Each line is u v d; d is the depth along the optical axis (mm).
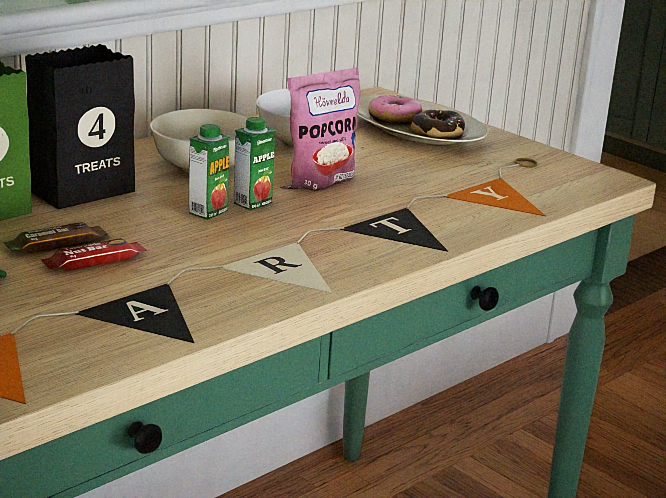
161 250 1549
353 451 2487
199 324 1373
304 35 2136
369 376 2433
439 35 2385
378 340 1591
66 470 1294
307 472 2455
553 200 1788
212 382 1403
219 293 1447
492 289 1685
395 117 2031
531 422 2678
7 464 1236
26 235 1515
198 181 1632
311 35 2147
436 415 2681
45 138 1645
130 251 1508
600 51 2758
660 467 2546
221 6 1973
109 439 1321
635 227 3741
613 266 1910
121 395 1260
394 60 2317
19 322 1353
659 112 4087
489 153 1961
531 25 2575
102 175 1676
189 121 1864
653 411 2751
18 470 1249
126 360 1290
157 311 1393
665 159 4195
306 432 2486
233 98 2072
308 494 2388
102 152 1662
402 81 2352
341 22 2188
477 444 2585
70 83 1594
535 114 2694
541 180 1862
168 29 1923
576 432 2033
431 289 1569
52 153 1626
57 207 1651
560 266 1840
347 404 2446
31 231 1528
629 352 3000
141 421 1345
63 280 1455
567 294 3012
